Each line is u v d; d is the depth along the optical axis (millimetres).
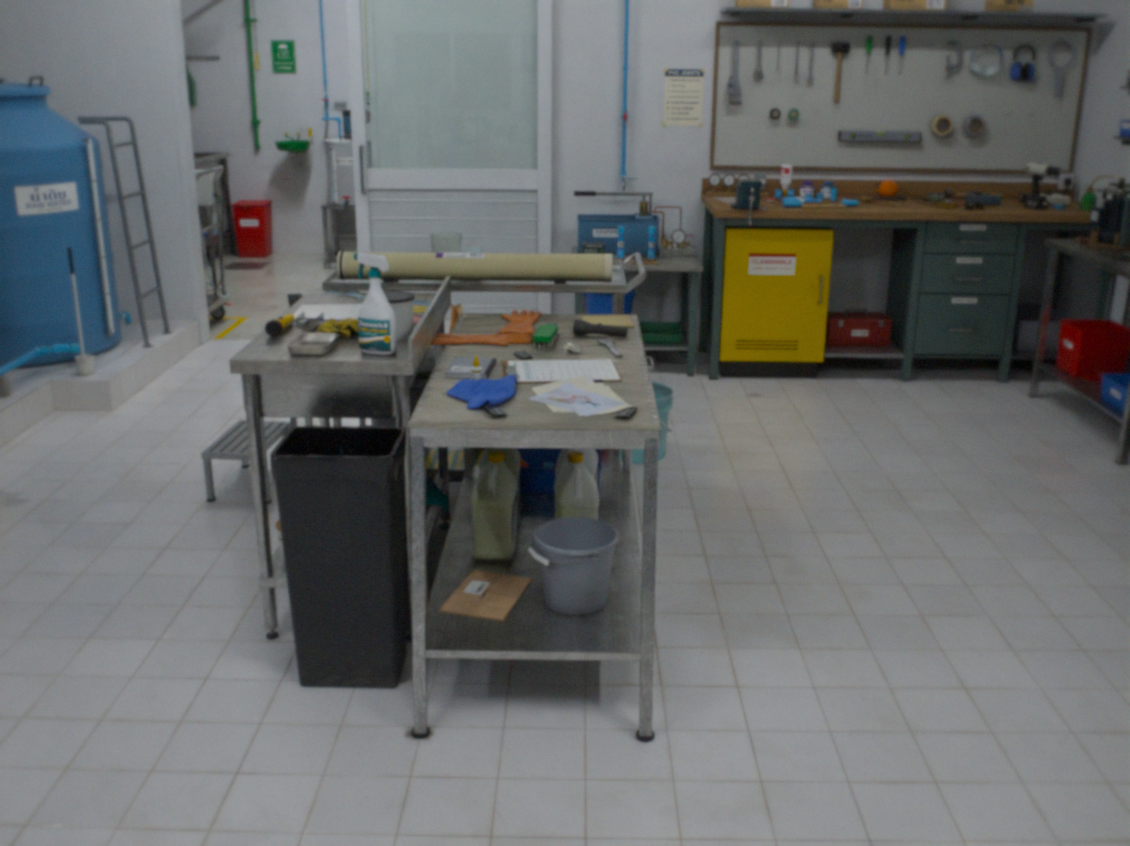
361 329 2946
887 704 2889
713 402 5437
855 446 4831
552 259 3825
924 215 5492
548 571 2861
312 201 9355
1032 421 5186
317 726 2777
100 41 5926
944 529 3978
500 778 2583
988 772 2609
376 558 2812
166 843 2351
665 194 6147
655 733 2761
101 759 2632
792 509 4148
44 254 5272
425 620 2700
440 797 2513
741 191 5390
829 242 5587
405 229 6185
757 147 6038
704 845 2364
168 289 6353
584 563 2817
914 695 2930
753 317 5714
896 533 3941
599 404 2769
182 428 4999
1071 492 4327
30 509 4089
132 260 5655
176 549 3769
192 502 4171
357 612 2866
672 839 2383
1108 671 3046
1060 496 4286
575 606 2870
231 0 8854
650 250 5687
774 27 5841
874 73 5907
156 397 5452
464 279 3858
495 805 2488
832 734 2759
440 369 3078
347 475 2731
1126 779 2581
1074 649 3162
